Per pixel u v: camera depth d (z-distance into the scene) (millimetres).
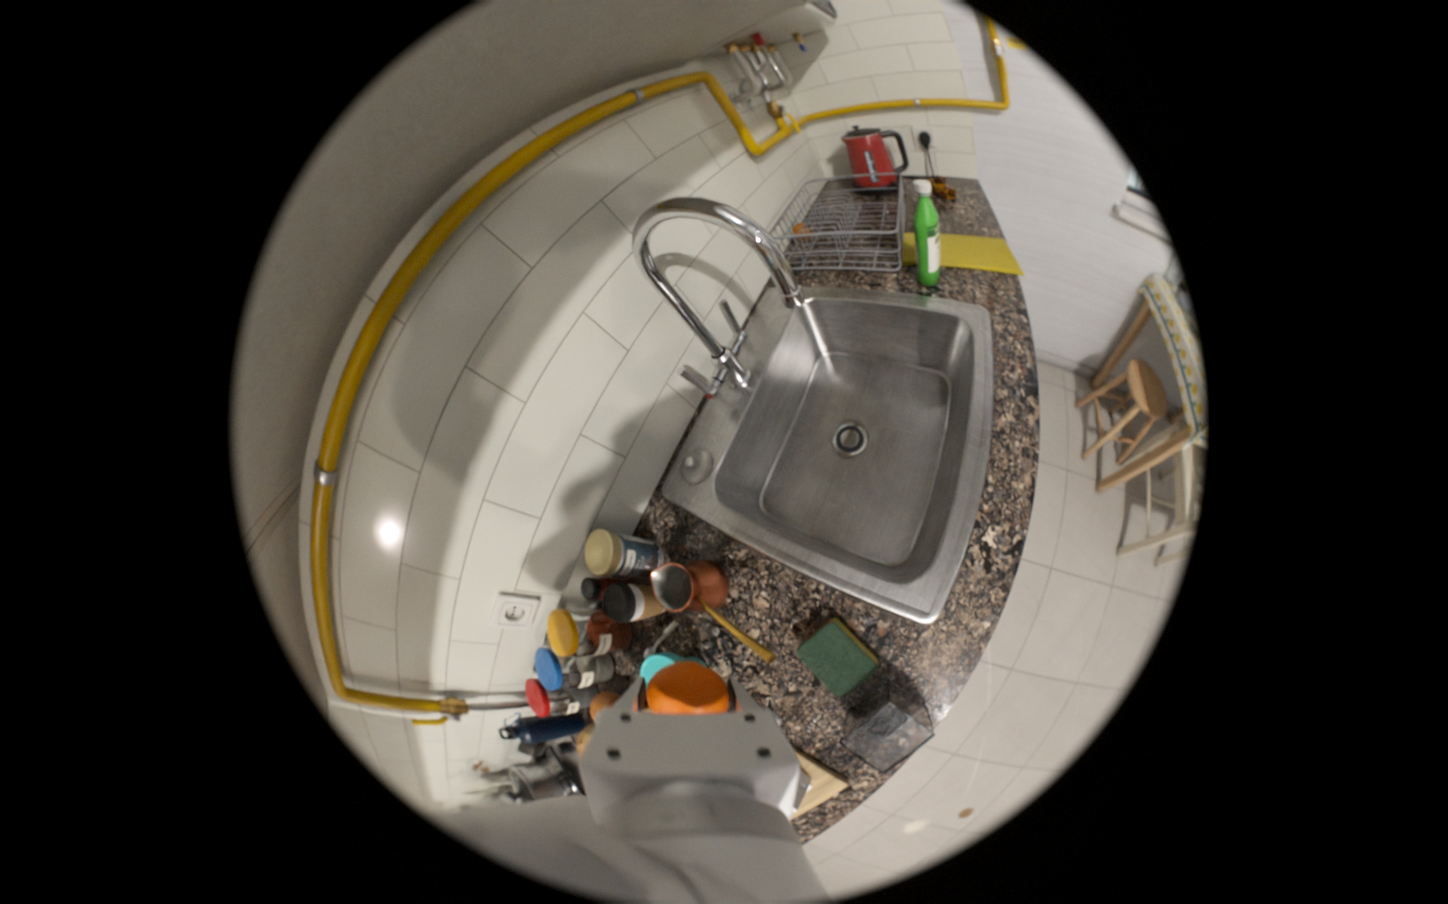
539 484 357
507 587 325
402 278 130
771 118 484
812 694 247
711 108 352
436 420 225
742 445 525
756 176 519
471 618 269
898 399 531
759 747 69
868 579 293
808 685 257
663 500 519
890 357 565
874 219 568
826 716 220
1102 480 400
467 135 91
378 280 122
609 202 314
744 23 122
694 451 520
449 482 248
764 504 595
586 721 350
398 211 88
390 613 153
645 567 424
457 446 253
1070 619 314
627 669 384
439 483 236
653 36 104
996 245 336
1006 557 200
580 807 69
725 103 332
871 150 483
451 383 233
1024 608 499
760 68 314
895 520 440
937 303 388
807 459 589
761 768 55
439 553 235
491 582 302
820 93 447
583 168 261
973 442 283
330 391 100
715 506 456
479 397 267
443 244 172
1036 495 655
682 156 365
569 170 248
